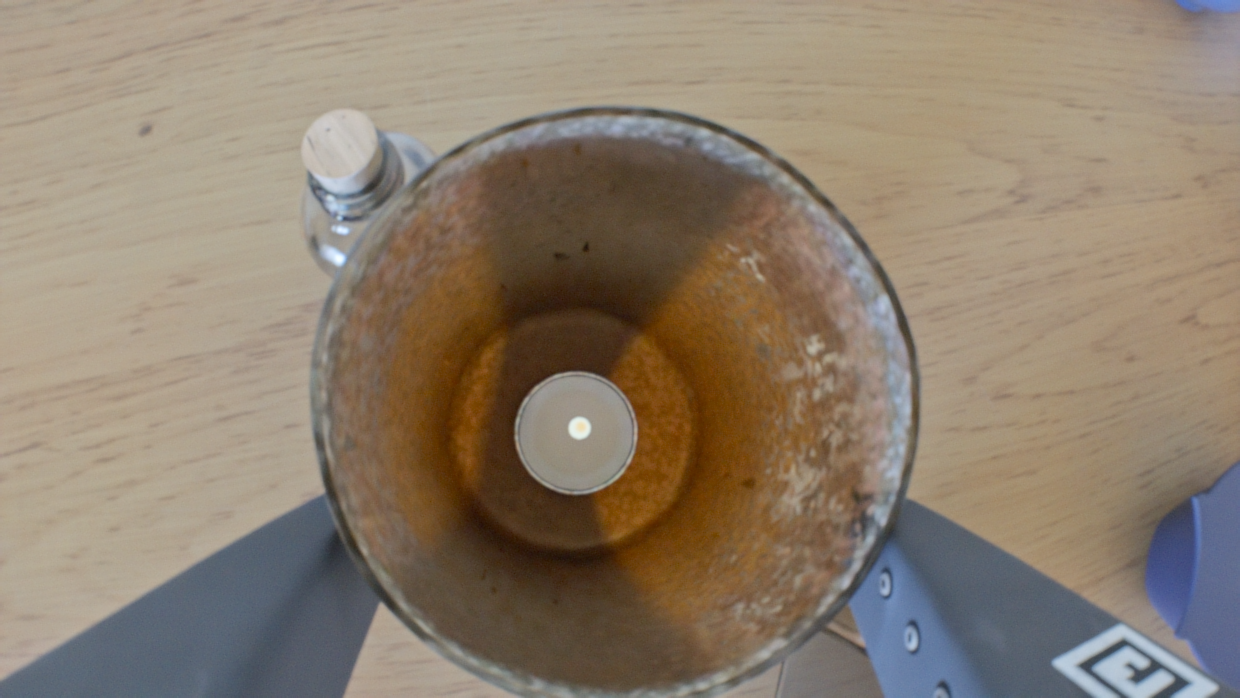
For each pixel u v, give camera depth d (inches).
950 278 10.04
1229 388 10.67
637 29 9.94
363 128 5.16
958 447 9.68
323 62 9.25
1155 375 10.41
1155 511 10.05
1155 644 2.62
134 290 8.43
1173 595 8.55
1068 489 9.85
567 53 9.74
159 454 8.20
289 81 9.15
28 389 7.99
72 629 7.62
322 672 3.25
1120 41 11.47
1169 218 10.97
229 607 2.92
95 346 8.24
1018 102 10.75
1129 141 11.07
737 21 10.19
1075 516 9.81
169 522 8.09
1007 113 10.67
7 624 7.47
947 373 9.81
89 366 8.19
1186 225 11.02
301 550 3.47
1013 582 3.24
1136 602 9.78
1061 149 10.75
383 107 9.27
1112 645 2.64
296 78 9.17
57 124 8.55
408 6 9.54
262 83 9.09
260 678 2.61
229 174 8.85
